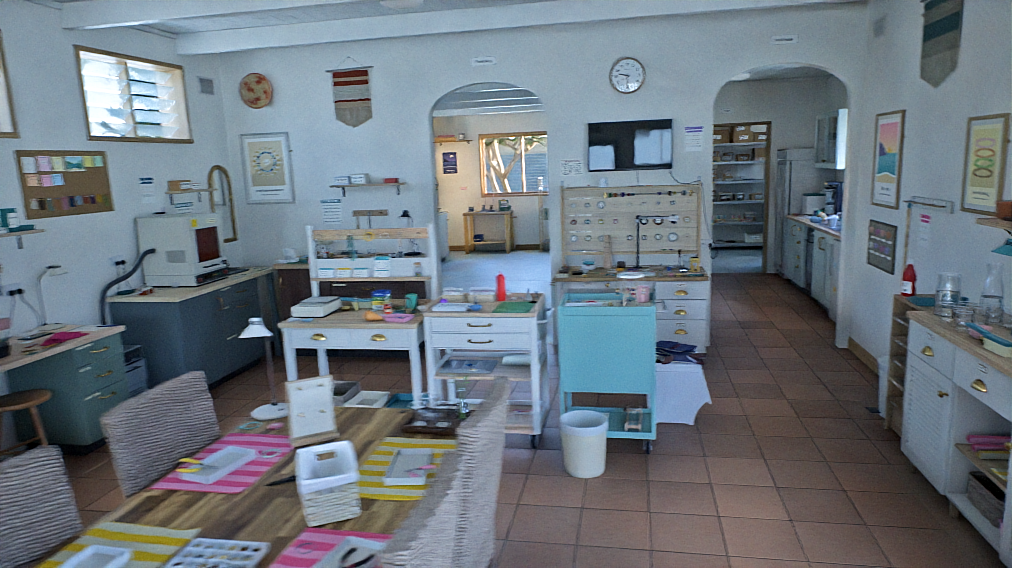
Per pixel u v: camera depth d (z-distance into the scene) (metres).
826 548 2.898
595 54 5.721
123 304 4.967
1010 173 3.285
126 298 4.928
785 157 8.653
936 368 3.132
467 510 1.927
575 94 5.815
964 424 2.998
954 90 3.856
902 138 4.582
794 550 2.893
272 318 6.221
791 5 4.856
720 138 11.674
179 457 2.326
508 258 12.021
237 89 6.402
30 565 1.708
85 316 4.823
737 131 11.626
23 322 4.335
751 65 5.505
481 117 12.776
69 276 4.688
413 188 6.256
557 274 5.648
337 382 4.565
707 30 5.517
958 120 3.810
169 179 5.700
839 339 5.792
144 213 5.408
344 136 6.287
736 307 7.482
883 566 2.759
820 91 8.933
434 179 6.281
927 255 4.223
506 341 3.866
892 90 4.783
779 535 3.011
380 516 1.877
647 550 2.941
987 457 2.844
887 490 3.366
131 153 5.271
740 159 11.648
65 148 4.661
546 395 4.305
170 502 2.008
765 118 9.126
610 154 5.794
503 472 3.735
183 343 4.944
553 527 3.153
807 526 3.074
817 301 7.479
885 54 4.913
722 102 9.191
